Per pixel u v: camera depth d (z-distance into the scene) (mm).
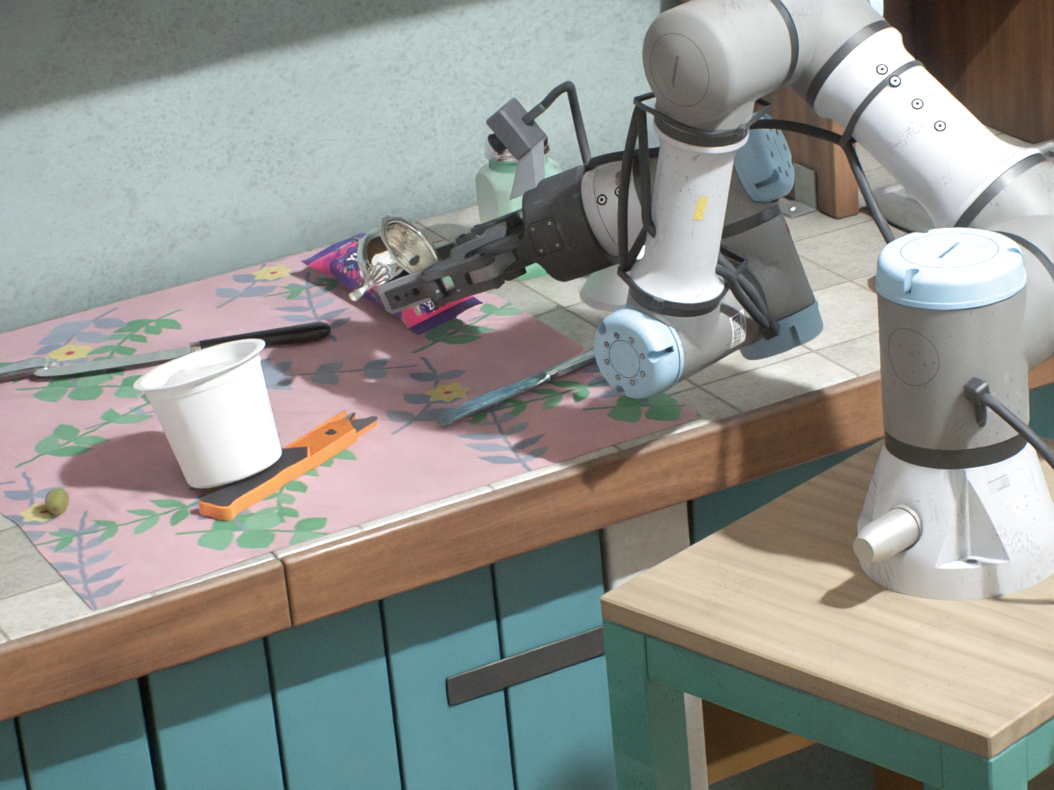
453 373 2309
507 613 2200
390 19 2555
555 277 2200
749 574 1962
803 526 2019
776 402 2210
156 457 2214
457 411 2226
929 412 1880
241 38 2495
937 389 1872
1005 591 1906
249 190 2541
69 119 2445
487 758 2232
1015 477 1901
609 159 2161
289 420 2255
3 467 2222
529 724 2241
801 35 1994
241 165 2531
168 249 2522
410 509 2099
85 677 1995
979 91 2712
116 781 2087
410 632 2165
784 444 2213
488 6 2596
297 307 2461
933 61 2763
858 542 1887
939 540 1898
